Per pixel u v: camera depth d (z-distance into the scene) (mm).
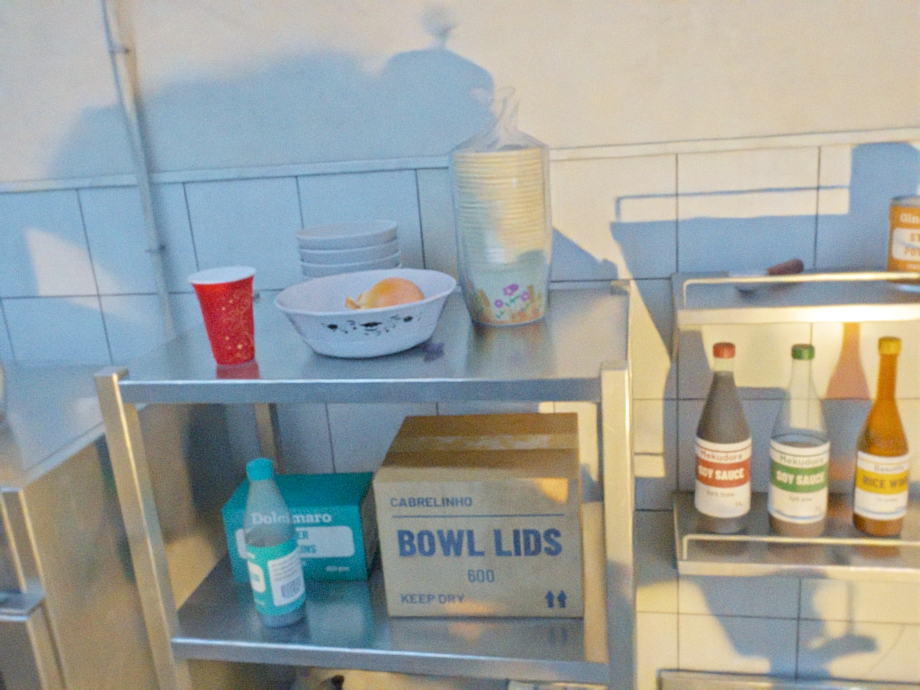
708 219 1273
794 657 1464
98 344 1531
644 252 1305
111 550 1138
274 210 1394
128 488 1049
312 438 1509
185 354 1097
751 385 1336
